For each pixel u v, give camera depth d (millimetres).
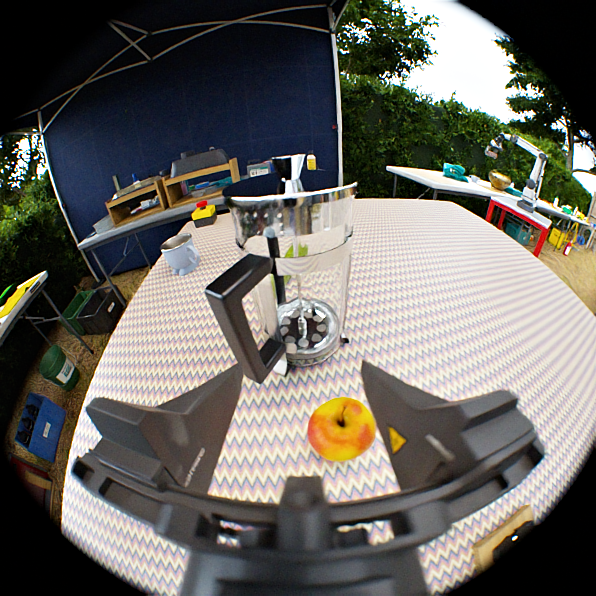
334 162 1651
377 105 1493
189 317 334
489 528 60
